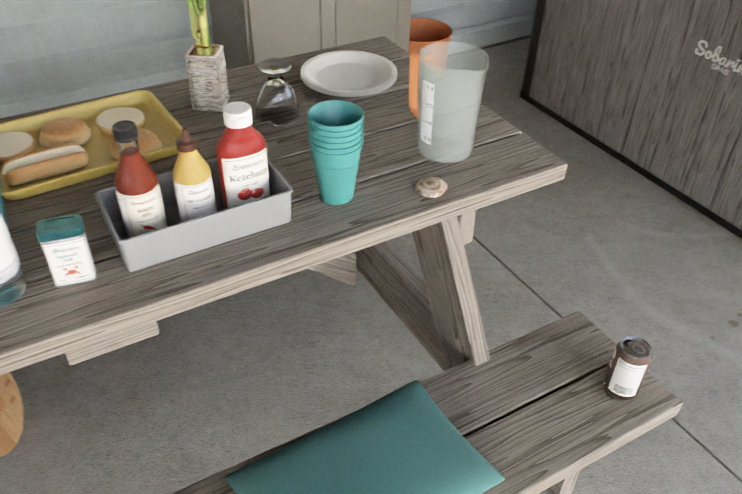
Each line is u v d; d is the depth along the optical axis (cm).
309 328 208.9
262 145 118.5
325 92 159.7
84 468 171.1
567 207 258.8
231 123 113.8
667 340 207.4
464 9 348.2
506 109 316.7
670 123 255.1
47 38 259.1
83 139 142.4
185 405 186.3
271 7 251.2
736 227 245.9
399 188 133.2
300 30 262.1
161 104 151.2
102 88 279.7
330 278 226.3
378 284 179.6
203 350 201.5
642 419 130.5
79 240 106.5
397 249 238.3
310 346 203.3
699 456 176.5
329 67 171.3
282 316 212.6
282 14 254.9
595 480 170.8
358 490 112.4
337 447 118.8
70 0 255.8
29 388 189.9
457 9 346.5
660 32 247.1
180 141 112.6
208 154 141.5
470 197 131.6
